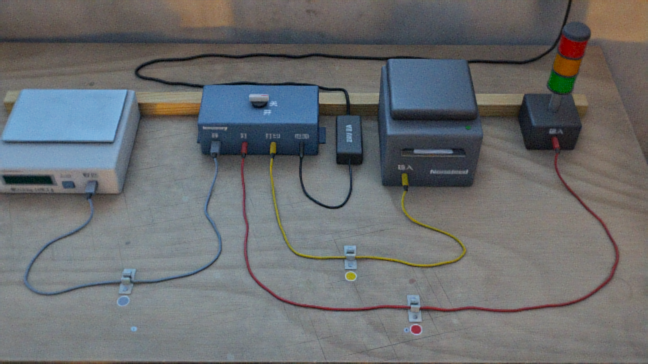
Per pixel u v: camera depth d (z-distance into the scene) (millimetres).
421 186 1232
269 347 1029
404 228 1172
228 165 1261
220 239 1150
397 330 1048
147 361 1014
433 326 1053
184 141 1299
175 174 1246
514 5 1443
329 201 1208
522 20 1469
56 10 1452
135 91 1386
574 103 1284
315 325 1053
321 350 1027
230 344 1032
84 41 1507
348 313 1067
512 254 1139
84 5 1443
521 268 1122
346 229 1170
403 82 1191
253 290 1092
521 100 1332
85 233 1161
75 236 1157
